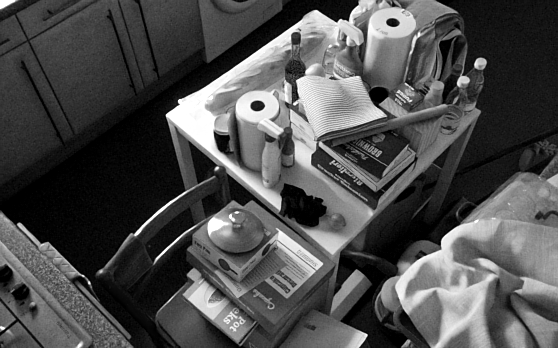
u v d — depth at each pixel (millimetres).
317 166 1803
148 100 2961
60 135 2519
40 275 1426
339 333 1567
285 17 3356
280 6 3337
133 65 2664
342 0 3443
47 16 2146
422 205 2597
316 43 2118
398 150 1693
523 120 2897
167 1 2601
